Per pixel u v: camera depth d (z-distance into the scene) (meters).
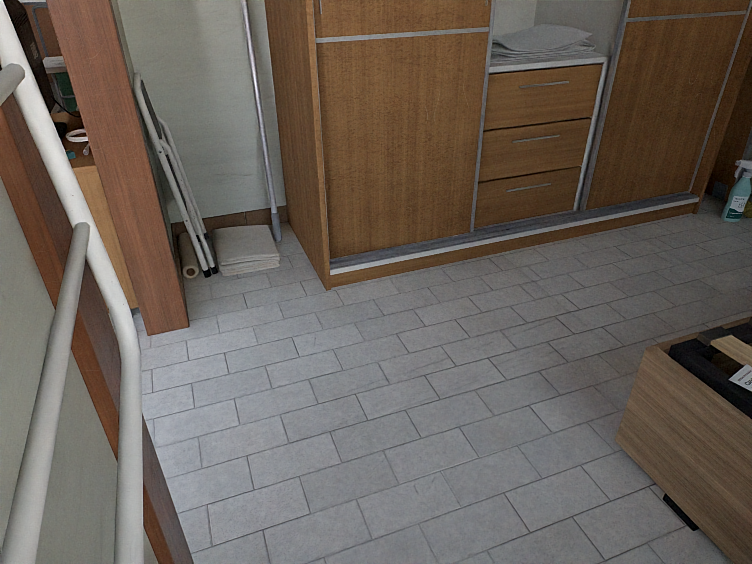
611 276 1.885
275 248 2.026
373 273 1.872
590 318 1.675
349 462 1.218
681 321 1.657
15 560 0.112
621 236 2.141
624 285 1.835
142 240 1.467
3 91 0.180
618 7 1.798
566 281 1.860
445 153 1.777
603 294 1.789
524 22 2.198
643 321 1.659
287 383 1.441
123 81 1.261
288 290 1.831
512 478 1.177
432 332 1.624
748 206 2.315
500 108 1.808
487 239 1.964
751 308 1.712
